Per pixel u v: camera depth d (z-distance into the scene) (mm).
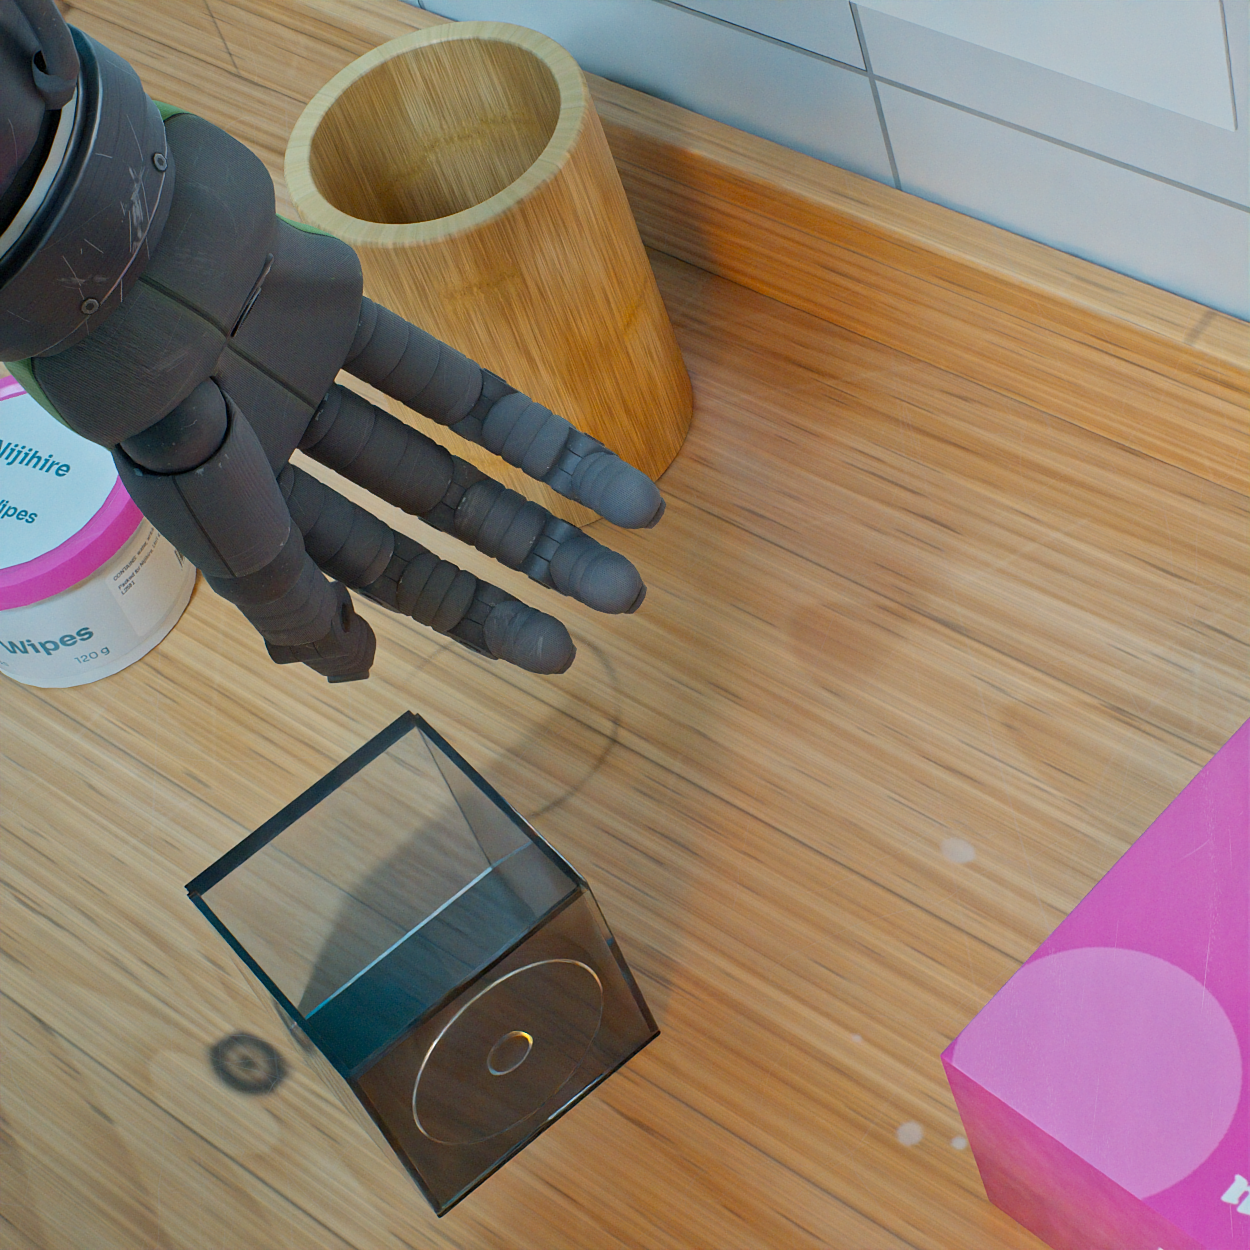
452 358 654
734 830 801
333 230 797
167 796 859
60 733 885
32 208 517
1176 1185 623
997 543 839
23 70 508
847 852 787
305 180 813
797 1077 748
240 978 812
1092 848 768
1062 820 776
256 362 605
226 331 570
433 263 792
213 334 563
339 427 645
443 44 837
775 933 777
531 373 829
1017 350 846
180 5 1045
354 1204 758
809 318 913
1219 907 662
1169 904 665
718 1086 753
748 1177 734
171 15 1056
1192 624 804
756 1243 723
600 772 824
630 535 876
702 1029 764
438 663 864
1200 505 829
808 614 840
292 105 1042
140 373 553
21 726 891
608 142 913
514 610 659
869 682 820
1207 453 820
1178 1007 649
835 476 870
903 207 847
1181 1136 630
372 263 797
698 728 825
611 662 848
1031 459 855
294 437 632
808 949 771
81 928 837
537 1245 738
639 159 908
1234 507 825
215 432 580
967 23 773
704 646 843
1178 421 818
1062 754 789
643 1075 760
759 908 783
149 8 1064
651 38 888
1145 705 791
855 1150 731
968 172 829
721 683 833
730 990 770
